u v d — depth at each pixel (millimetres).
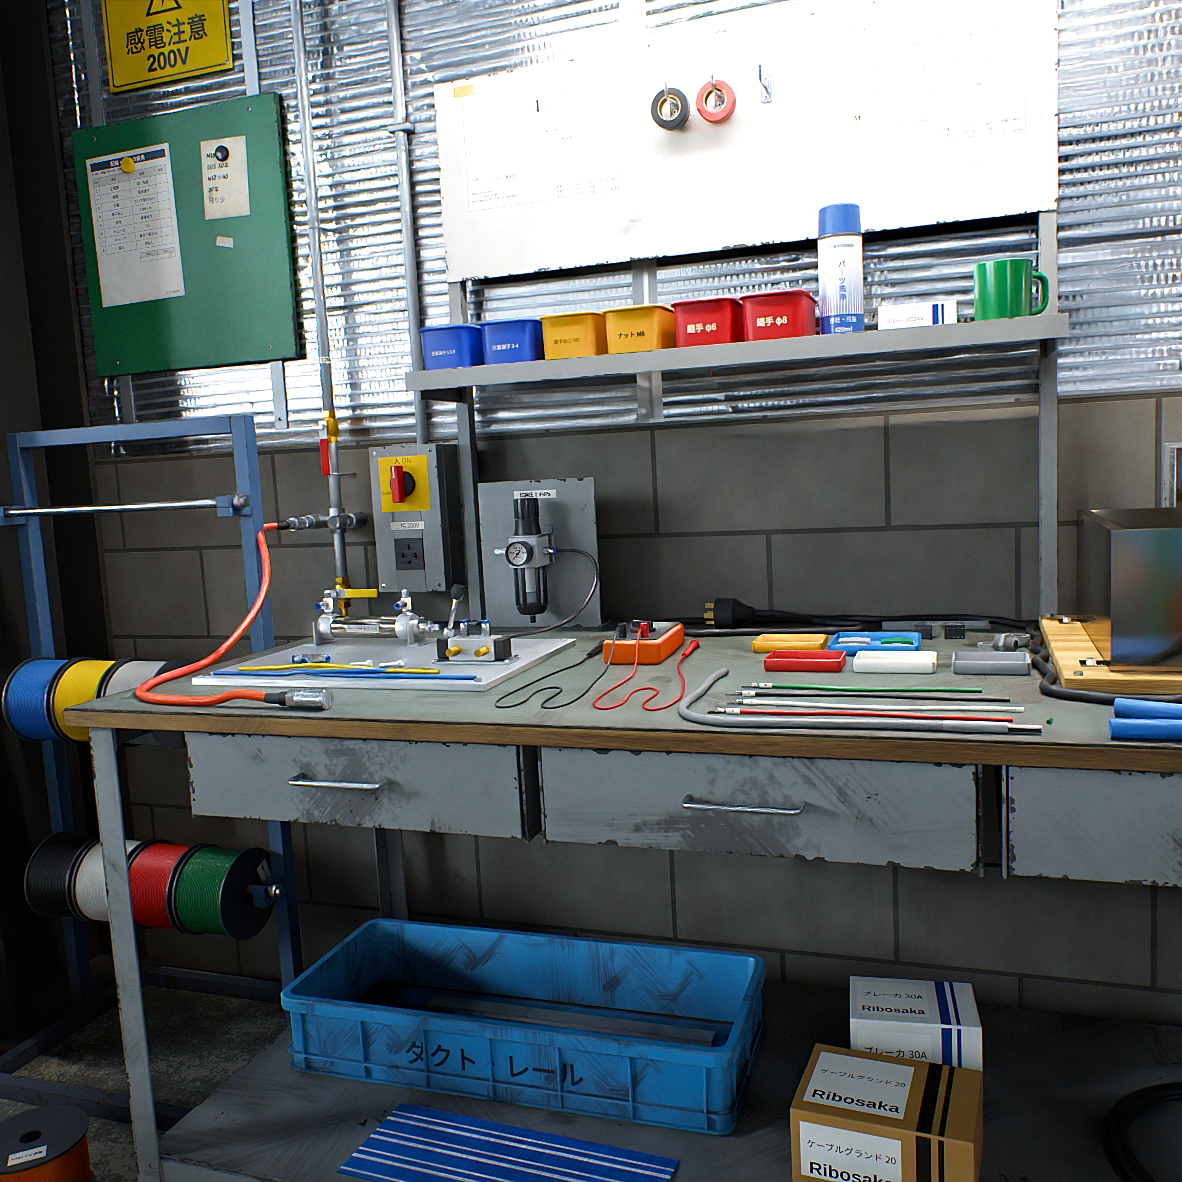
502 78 1894
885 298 1784
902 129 1686
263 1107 1634
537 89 1875
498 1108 1599
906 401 1794
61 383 2361
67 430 2056
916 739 1074
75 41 2256
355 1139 1542
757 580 1918
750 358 1629
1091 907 1799
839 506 1853
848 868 1930
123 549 2387
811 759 1131
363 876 2284
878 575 1846
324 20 2059
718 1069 1490
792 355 1607
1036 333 1493
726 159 1783
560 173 1880
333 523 2041
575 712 1262
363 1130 1563
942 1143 1317
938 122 1668
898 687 1304
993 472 1763
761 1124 1527
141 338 2274
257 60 2118
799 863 1959
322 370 2093
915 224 1698
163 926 2016
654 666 1520
